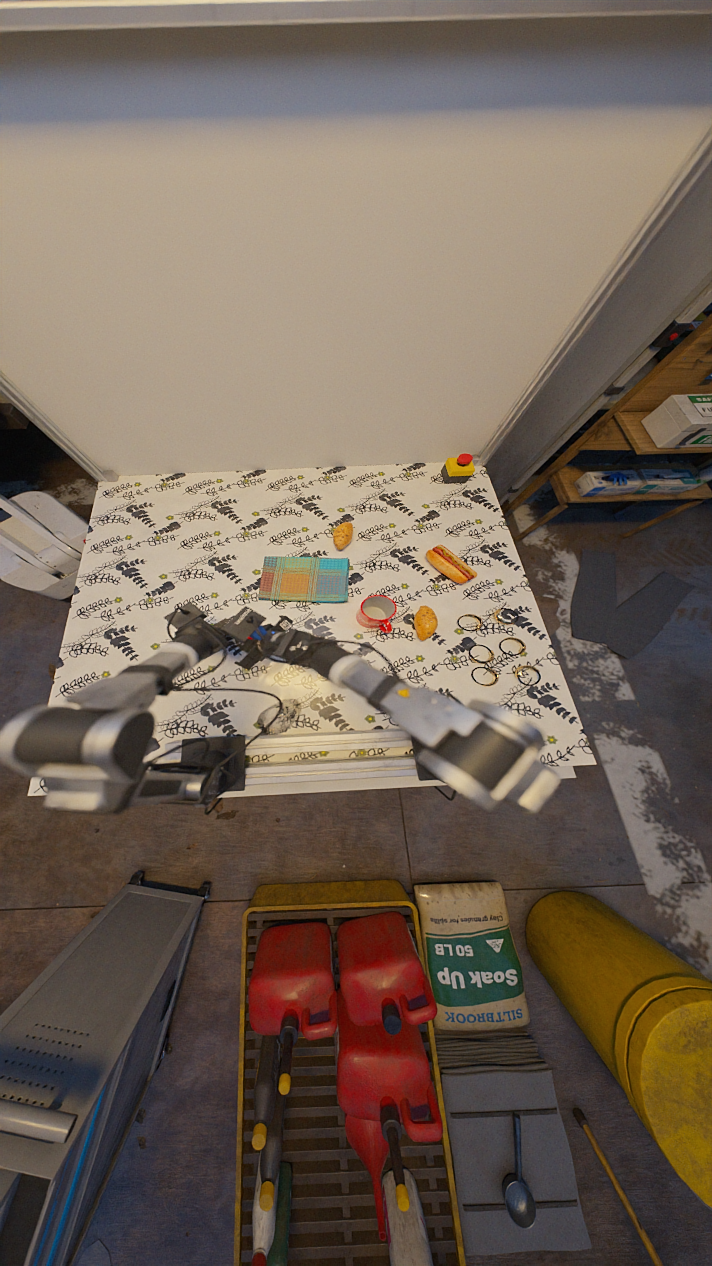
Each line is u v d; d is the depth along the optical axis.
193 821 1.297
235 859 1.248
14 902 1.203
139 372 0.594
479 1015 1.016
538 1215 0.857
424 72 0.314
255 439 0.771
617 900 1.194
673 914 1.177
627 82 0.325
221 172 0.368
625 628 1.588
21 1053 0.641
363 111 0.334
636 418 1.109
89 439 0.745
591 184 0.392
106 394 0.635
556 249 0.451
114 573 0.761
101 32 0.287
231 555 0.778
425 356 0.592
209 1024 1.076
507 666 0.671
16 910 1.194
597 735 1.410
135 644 0.694
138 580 0.753
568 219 0.422
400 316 0.524
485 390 0.670
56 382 0.605
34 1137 0.534
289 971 0.887
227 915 1.184
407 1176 0.853
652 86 0.328
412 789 1.335
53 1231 0.554
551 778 0.244
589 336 1.066
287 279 0.469
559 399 1.206
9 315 0.495
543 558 1.752
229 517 0.821
